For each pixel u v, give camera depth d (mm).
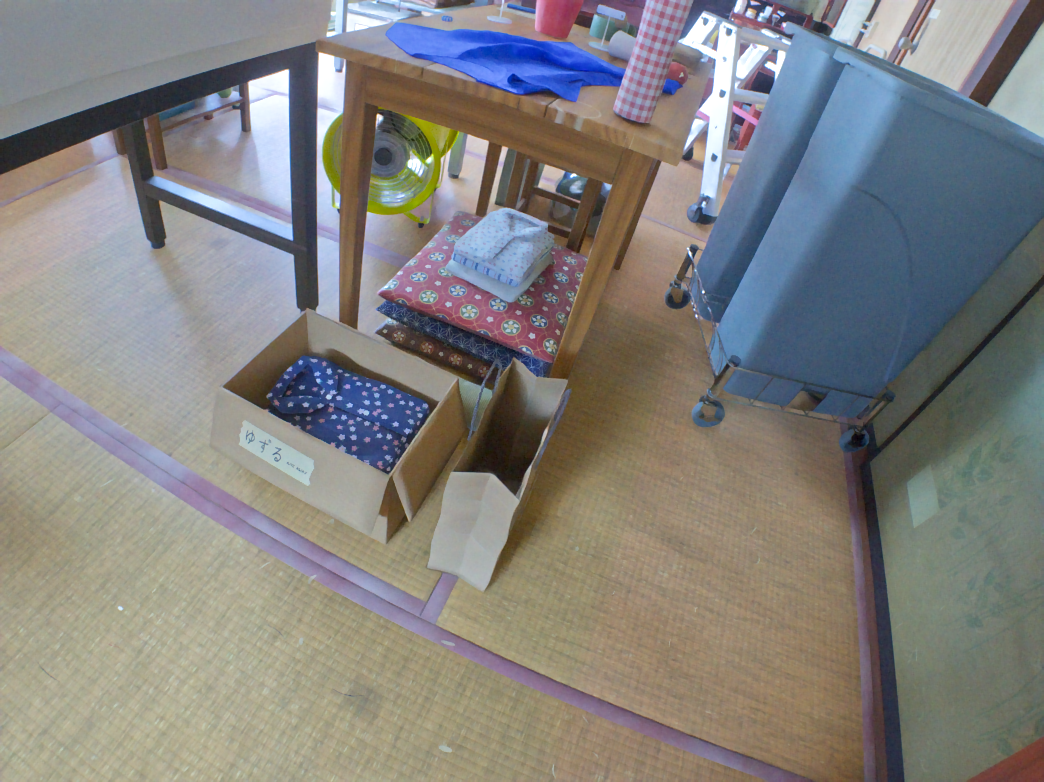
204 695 694
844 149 882
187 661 721
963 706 704
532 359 1222
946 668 773
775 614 981
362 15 3095
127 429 979
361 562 909
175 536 856
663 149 702
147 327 1181
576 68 898
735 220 1313
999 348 963
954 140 775
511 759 725
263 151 1915
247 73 776
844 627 981
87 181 1565
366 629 826
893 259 953
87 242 1350
